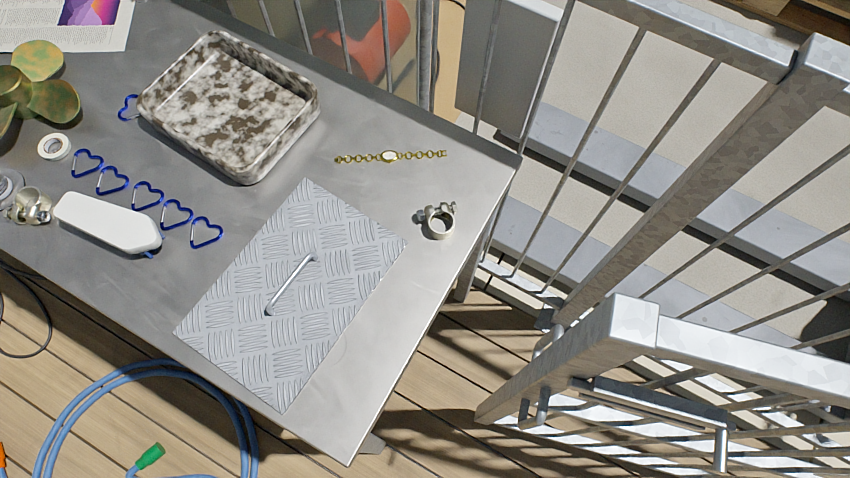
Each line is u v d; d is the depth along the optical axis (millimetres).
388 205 858
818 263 1612
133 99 923
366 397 742
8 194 839
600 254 1603
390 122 920
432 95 972
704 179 764
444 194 868
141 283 796
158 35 979
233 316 776
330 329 773
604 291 1234
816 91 567
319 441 718
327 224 837
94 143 887
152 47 968
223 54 956
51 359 1520
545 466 1448
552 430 1381
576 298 1350
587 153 1740
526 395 805
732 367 436
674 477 1446
